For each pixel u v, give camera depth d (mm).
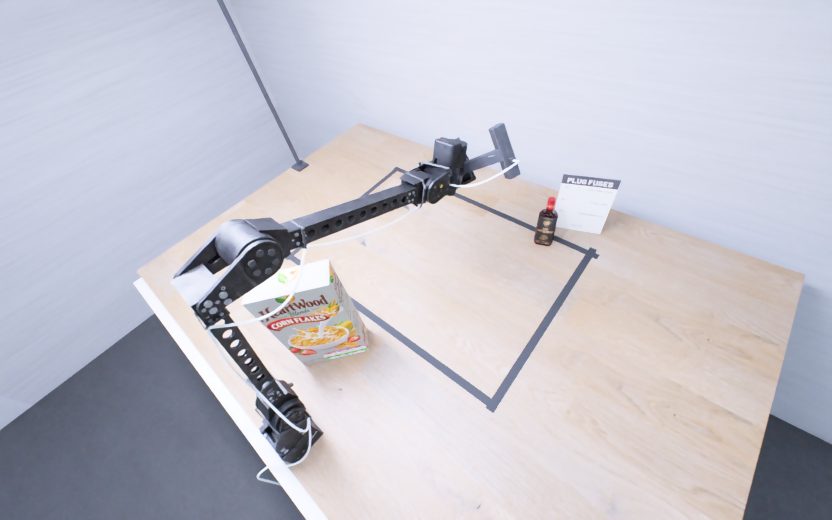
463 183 876
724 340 810
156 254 2099
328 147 1638
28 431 1834
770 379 745
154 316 2224
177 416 1767
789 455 1312
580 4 883
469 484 702
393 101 1564
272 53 1919
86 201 1738
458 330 927
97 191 1755
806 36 686
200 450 1641
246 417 861
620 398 763
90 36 1512
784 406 1333
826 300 987
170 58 1756
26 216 1594
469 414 787
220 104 2023
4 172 1485
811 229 896
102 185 1760
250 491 1499
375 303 1022
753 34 729
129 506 1530
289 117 2304
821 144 777
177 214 2095
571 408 765
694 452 682
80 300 1896
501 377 830
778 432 1362
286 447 717
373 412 821
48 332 1845
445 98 1364
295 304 711
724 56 780
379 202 625
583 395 778
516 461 716
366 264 1127
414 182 683
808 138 783
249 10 1785
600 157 1125
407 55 1339
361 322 915
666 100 905
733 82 799
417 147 1527
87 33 1501
